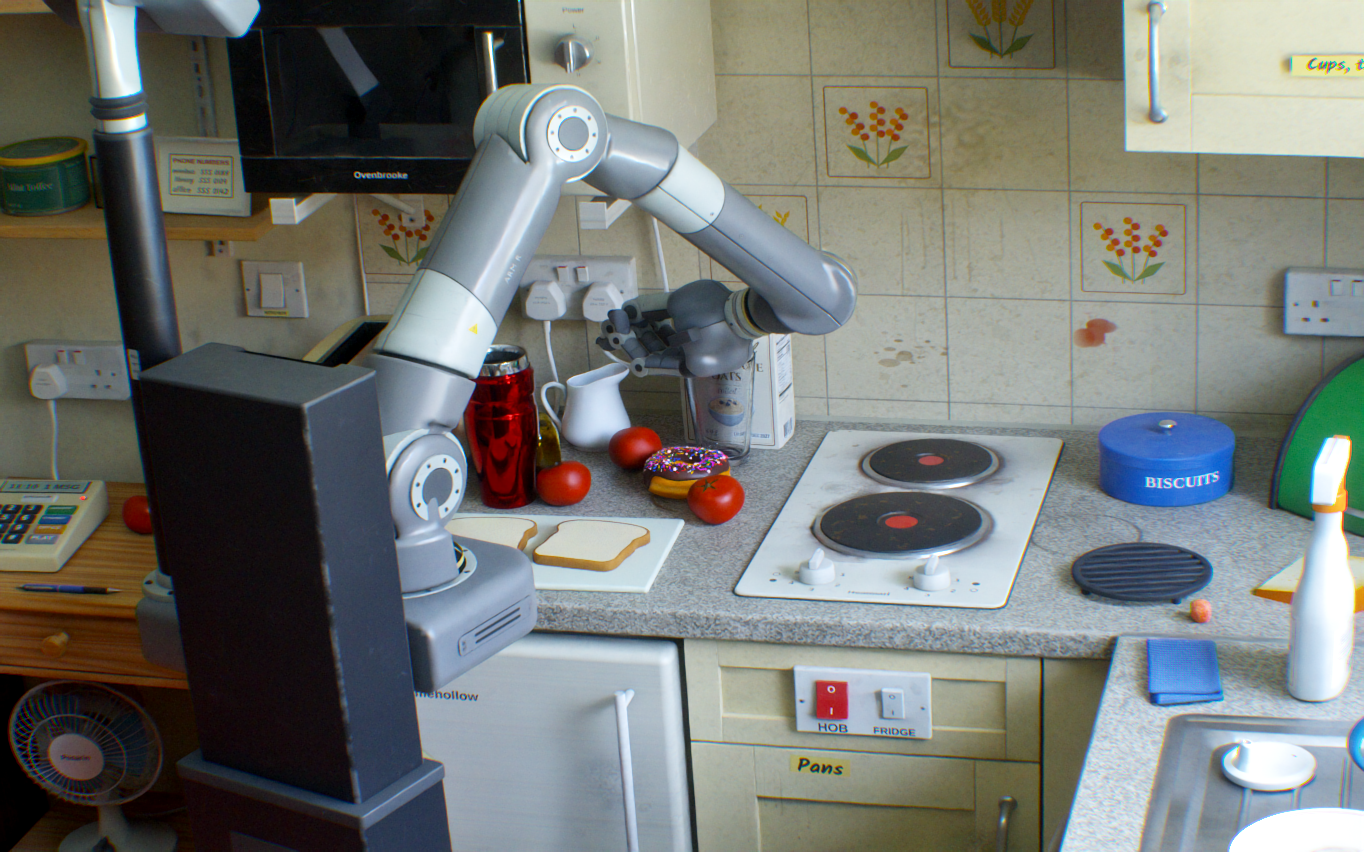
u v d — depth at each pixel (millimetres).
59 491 3506
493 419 3090
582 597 2899
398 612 2388
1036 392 3291
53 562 3366
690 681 2902
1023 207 3197
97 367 3596
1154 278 3191
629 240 3346
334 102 2956
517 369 3080
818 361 3349
